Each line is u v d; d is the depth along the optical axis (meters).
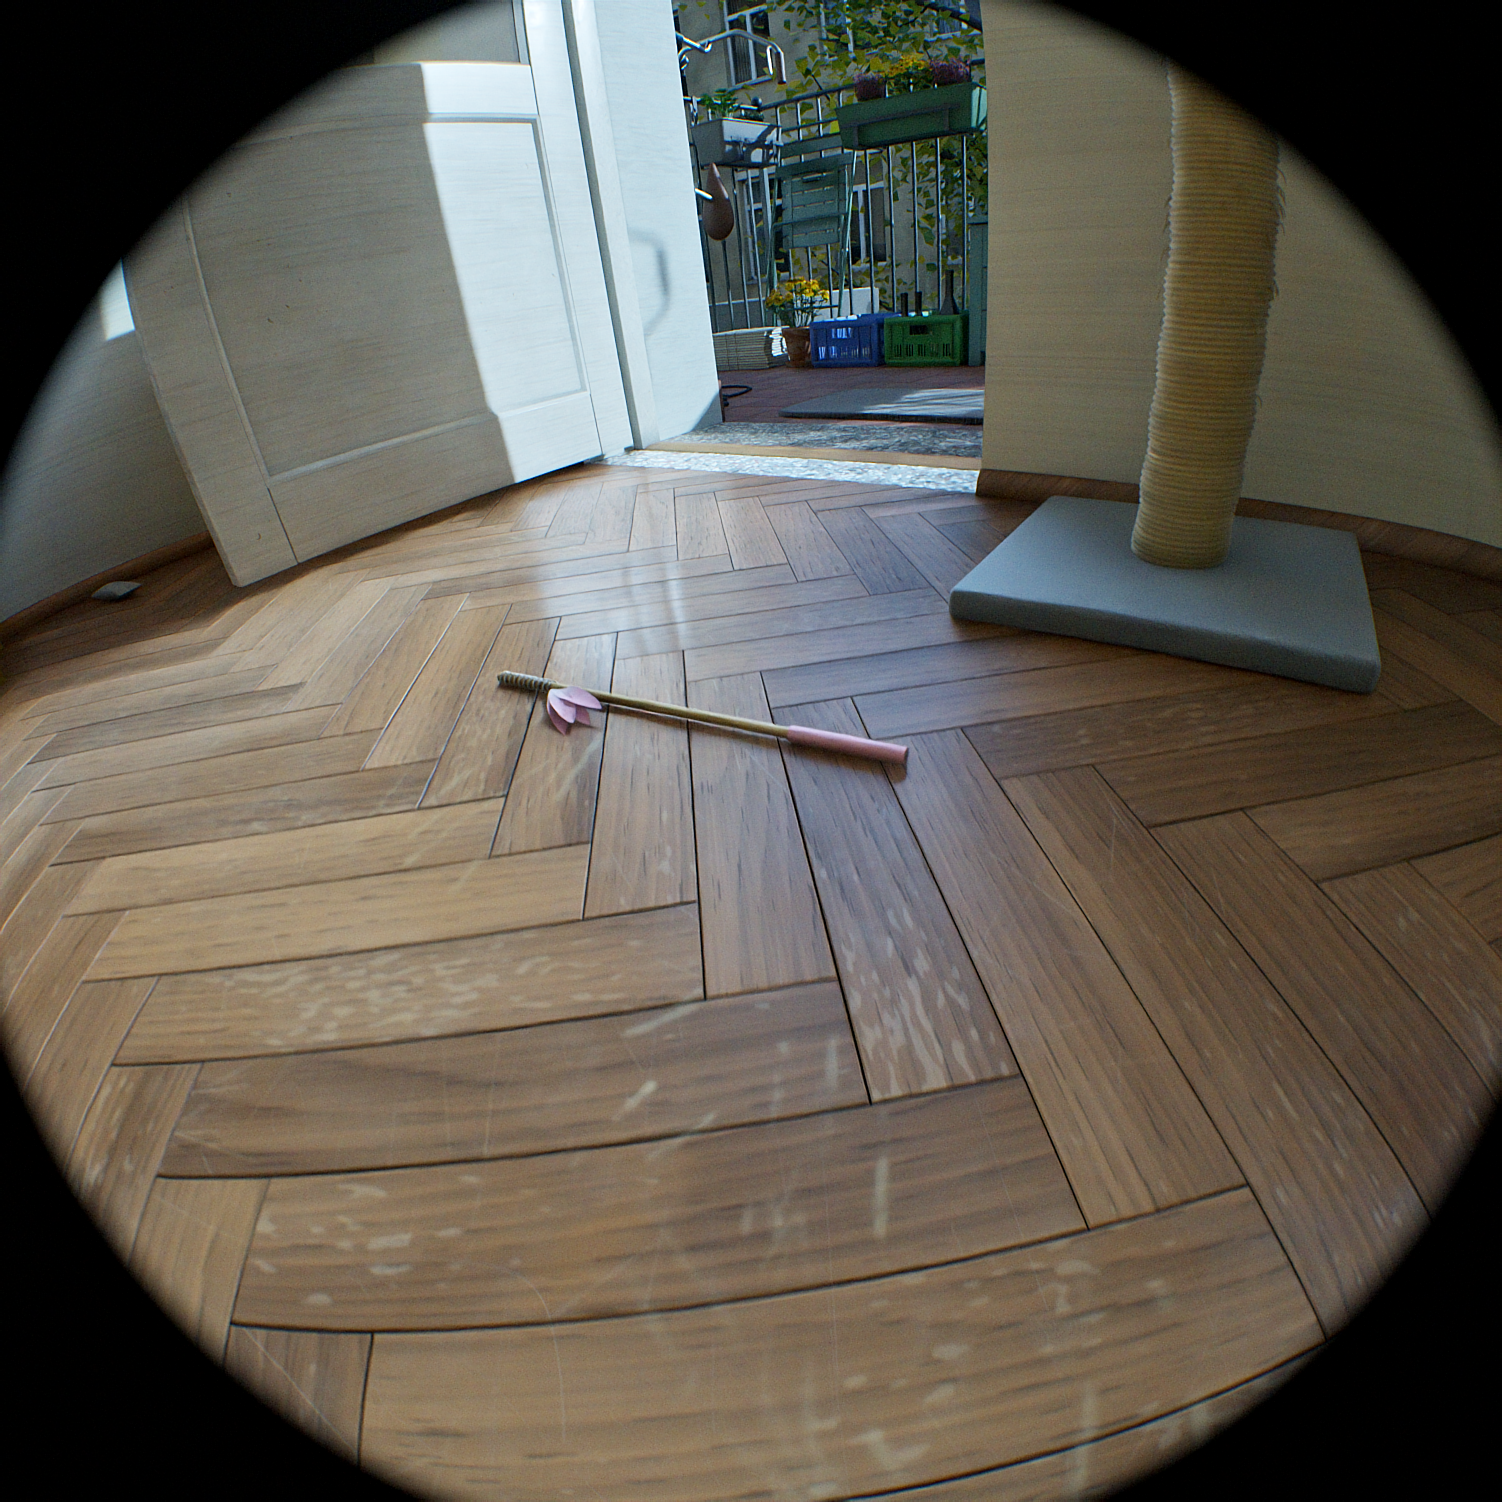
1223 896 0.363
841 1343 0.222
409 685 0.684
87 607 1.161
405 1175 0.284
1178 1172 0.253
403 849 0.470
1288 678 0.533
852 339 2.557
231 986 0.380
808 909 0.390
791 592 0.777
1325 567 0.635
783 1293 0.246
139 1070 0.332
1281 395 0.731
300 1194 0.277
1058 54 0.665
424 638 0.782
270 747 0.613
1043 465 0.950
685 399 1.680
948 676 0.588
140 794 0.570
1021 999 0.329
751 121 2.515
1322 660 0.507
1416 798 0.404
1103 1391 0.197
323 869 0.461
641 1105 0.304
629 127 1.318
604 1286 0.244
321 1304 0.238
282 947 0.403
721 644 0.686
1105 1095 0.284
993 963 0.347
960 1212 0.254
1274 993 0.311
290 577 1.078
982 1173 0.265
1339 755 0.448
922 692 0.570
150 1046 0.346
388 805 0.516
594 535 1.046
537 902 0.416
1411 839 0.376
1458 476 0.646
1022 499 0.976
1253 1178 0.246
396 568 1.030
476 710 0.624
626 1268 0.249
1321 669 0.510
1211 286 0.517
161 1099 0.318
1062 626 0.618
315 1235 0.262
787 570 0.836
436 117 0.975
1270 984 0.316
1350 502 0.738
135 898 0.452
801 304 2.719
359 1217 0.268
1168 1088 0.282
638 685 0.631
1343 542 0.687
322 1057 0.336
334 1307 0.238
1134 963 0.337
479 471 1.252
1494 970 0.294
